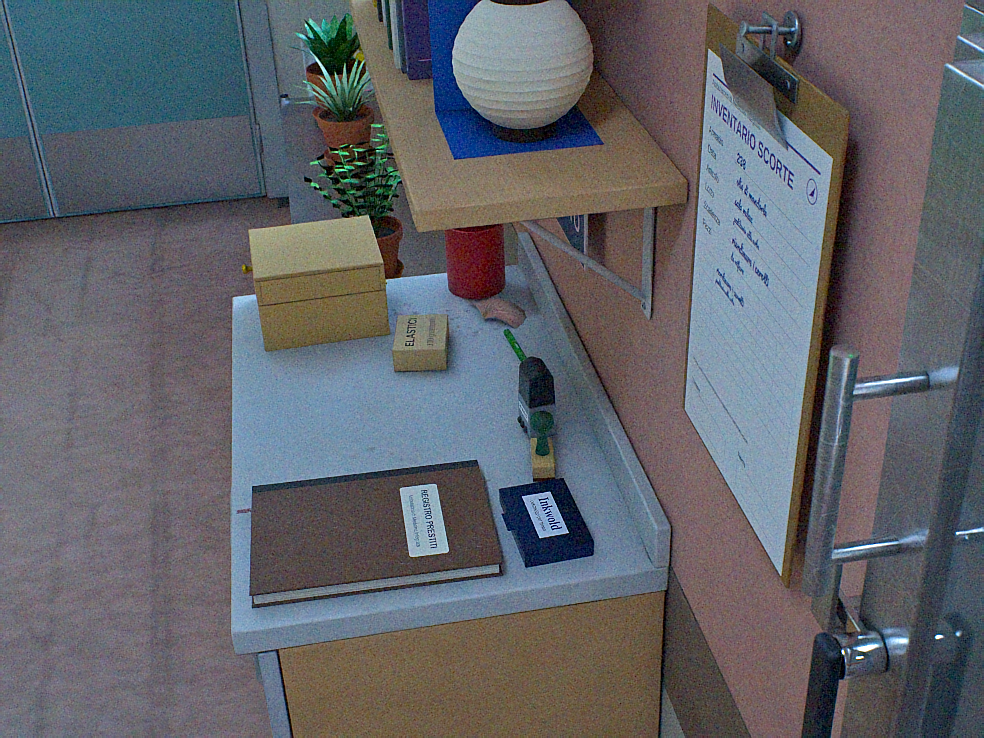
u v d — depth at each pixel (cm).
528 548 119.9
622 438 129.6
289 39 402.5
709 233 89.6
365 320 158.5
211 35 397.8
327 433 141.4
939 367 51.3
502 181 100.0
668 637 123.5
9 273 385.3
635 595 120.7
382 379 151.0
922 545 54.8
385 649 118.4
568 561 120.7
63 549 268.0
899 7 61.9
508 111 103.1
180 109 408.2
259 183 426.0
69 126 404.6
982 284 47.6
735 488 90.3
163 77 401.9
